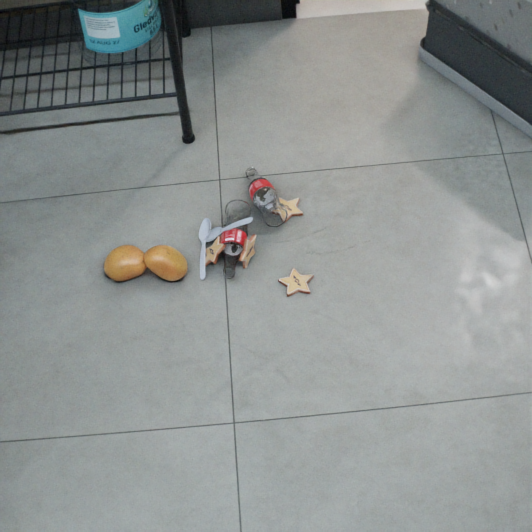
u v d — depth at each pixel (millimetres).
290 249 2480
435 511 2085
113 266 2428
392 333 2331
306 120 2710
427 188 2557
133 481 2168
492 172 2573
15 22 2884
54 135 2742
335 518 2092
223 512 2116
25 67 2901
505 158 2596
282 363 2307
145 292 2438
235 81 2809
